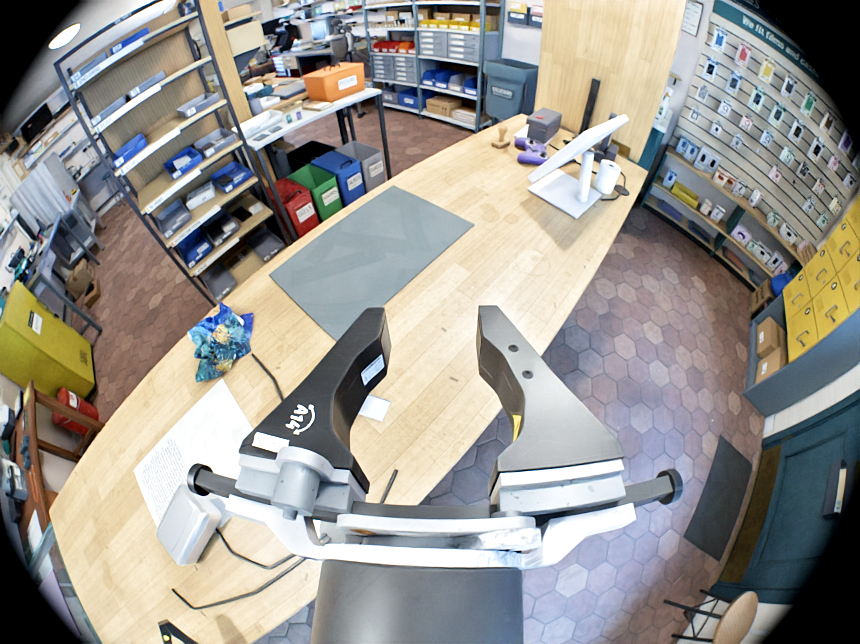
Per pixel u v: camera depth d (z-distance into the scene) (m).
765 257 1.403
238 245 1.792
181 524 0.289
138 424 0.417
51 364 1.000
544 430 0.088
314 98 1.430
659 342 1.483
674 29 0.365
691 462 1.094
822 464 0.430
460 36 1.961
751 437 1.069
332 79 1.296
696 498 0.984
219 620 0.244
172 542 0.273
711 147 1.408
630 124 0.734
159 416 0.429
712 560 0.759
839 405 0.446
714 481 1.001
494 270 0.570
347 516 0.062
